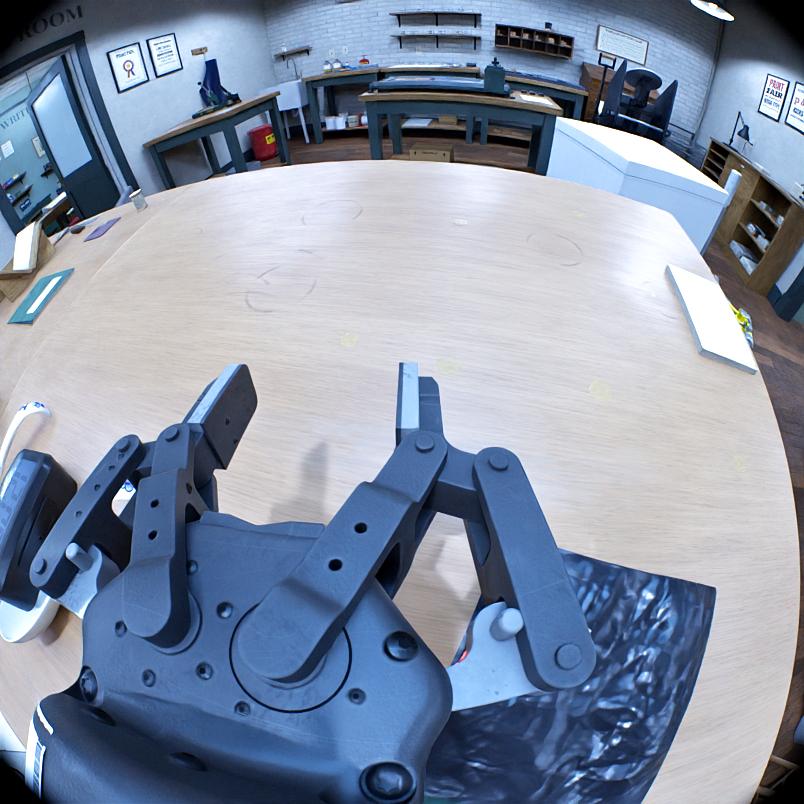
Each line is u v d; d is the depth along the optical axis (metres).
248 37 2.037
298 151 3.136
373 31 2.278
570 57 2.014
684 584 0.143
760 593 0.127
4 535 0.112
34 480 0.148
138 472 0.083
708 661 0.114
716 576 0.144
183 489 0.071
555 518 0.181
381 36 2.334
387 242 0.329
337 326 0.267
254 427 0.222
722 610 0.131
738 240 1.813
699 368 0.233
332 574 0.054
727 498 0.171
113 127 1.334
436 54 2.476
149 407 0.235
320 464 0.206
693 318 0.255
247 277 0.314
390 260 0.311
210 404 0.100
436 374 0.238
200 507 0.079
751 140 1.330
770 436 0.191
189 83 1.784
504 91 1.382
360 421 0.221
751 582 0.134
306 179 0.451
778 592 0.122
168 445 0.084
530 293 0.280
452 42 2.304
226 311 0.288
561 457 0.201
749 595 0.130
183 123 1.794
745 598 0.129
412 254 0.315
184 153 2.202
